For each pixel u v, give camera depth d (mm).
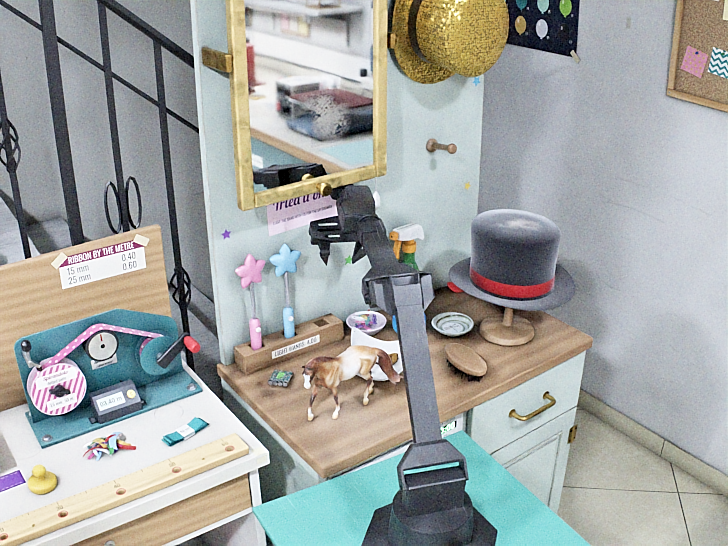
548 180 2753
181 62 2398
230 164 1490
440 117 1771
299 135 1455
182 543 1731
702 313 2345
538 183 2798
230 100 1440
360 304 1829
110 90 1384
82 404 1400
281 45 1362
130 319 1402
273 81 1379
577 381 1798
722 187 2173
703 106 2153
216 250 1540
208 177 1471
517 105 2777
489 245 1617
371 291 1207
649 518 2344
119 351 1411
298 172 1484
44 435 1310
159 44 1409
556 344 1731
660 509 2378
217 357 1944
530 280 1620
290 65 1388
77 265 1387
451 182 1866
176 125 2468
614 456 2631
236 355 1642
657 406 2590
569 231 2734
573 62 2510
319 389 1471
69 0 2110
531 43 2635
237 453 1286
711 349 2347
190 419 1388
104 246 1409
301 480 1473
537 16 2577
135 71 2316
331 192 1599
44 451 1290
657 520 2333
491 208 3042
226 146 1471
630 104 2369
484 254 1639
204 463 1254
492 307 1888
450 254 1954
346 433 1451
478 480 1327
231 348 1649
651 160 2362
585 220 2658
